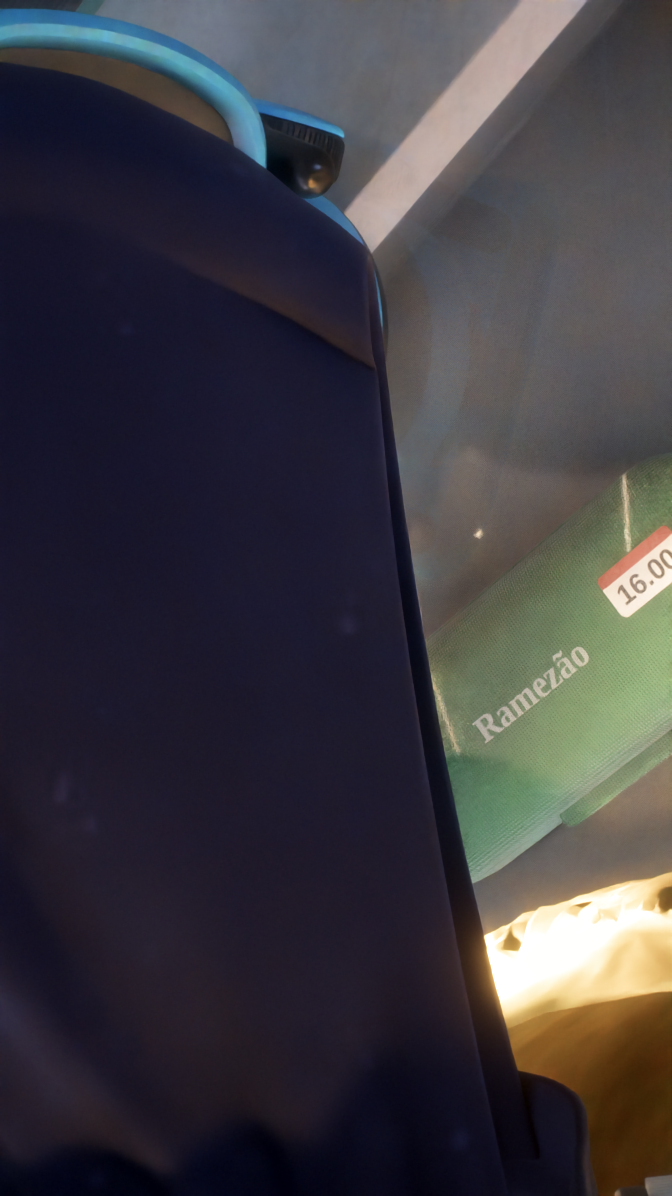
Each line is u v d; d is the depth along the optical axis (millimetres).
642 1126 351
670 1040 340
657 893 248
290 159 377
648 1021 325
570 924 254
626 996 247
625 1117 346
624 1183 351
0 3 1674
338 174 416
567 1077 320
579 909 259
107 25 336
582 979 251
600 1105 337
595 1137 341
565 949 252
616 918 249
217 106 361
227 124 365
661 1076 347
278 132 382
